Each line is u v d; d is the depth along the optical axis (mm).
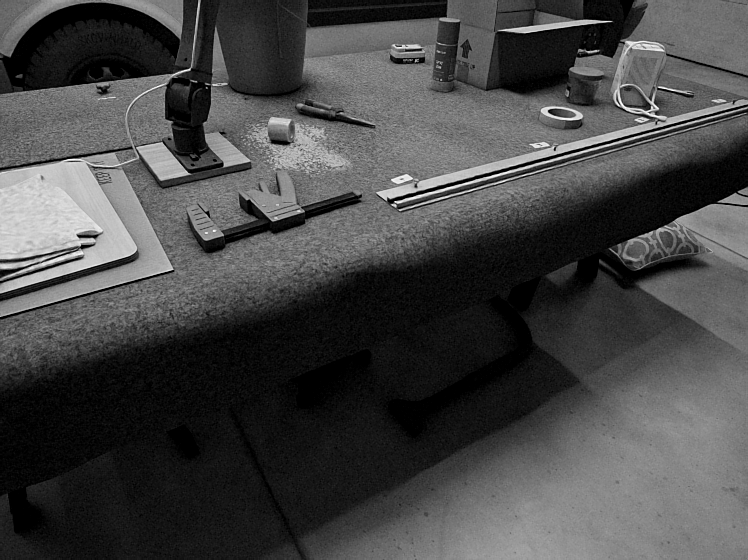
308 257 854
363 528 1307
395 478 1423
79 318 711
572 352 1852
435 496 1385
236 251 859
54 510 1307
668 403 1679
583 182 1144
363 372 1733
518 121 1422
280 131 1202
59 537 1254
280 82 1489
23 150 1129
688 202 1452
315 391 1560
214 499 1352
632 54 1503
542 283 2179
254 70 1448
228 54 1450
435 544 1282
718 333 1968
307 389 1545
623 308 2067
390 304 955
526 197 1069
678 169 1304
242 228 887
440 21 1501
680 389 1730
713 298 2146
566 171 1171
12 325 695
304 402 1582
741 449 1545
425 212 991
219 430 1524
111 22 2448
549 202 1089
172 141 1145
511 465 1471
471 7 1567
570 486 1425
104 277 780
